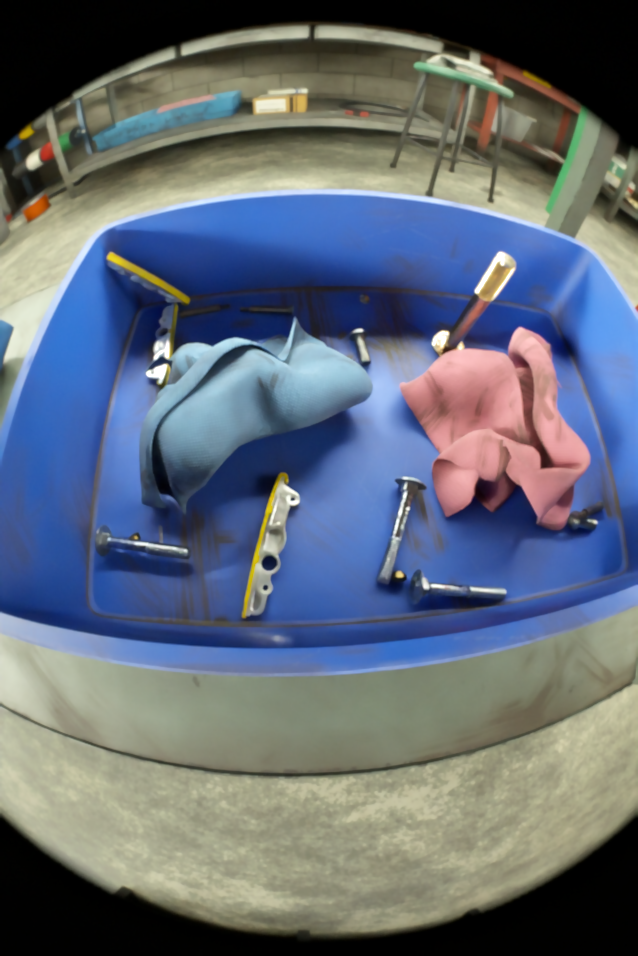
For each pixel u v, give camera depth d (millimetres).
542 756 412
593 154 195
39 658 279
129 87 703
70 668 280
